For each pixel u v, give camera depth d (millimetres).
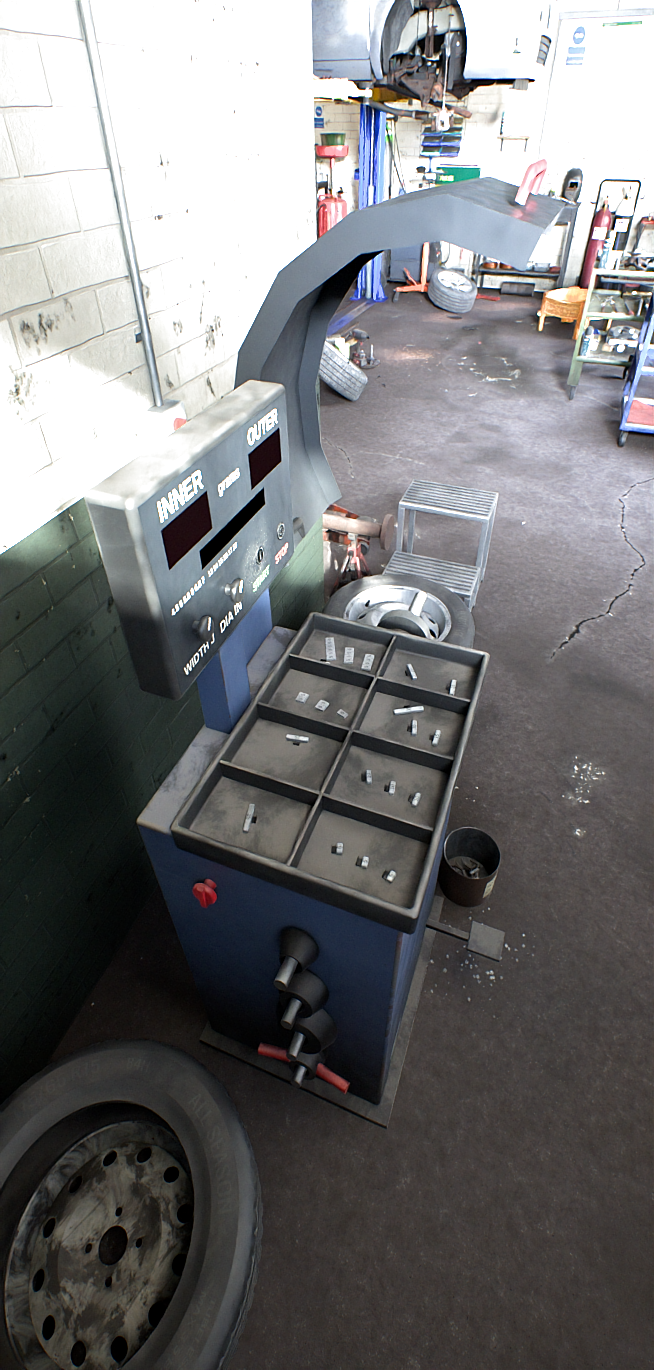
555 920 1776
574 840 1971
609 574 3108
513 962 1688
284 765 1034
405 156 7726
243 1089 1470
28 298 983
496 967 1678
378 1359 1151
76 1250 1163
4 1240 1142
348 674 1164
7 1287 1109
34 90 914
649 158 6937
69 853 1408
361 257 1217
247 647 1236
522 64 4562
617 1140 1395
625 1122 1420
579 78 6754
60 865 1386
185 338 1391
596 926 1762
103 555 704
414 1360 1150
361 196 7045
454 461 4123
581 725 2341
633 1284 1223
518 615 2856
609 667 2586
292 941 966
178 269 1315
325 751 1057
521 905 1810
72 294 1064
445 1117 1428
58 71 945
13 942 1293
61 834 1365
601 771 2178
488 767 2192
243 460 850
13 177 913
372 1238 1274
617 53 6537
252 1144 1391
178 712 1741
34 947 1363
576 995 1625
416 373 5523
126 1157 1266
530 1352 1157
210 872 981
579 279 7845
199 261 1377
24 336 992
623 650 2668
